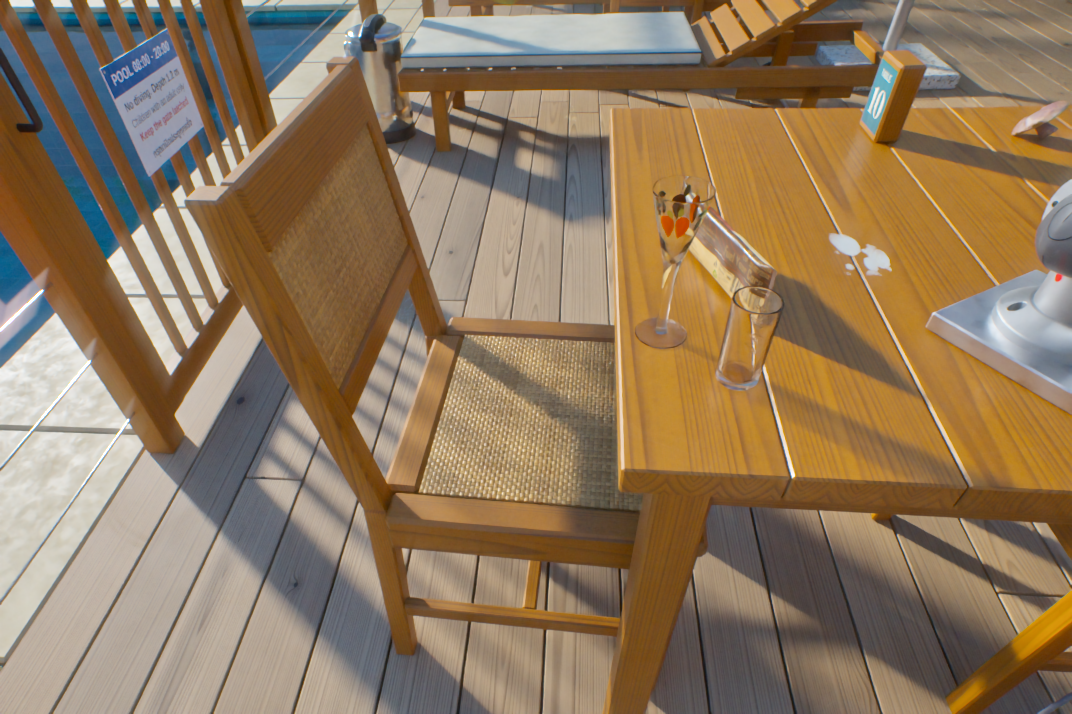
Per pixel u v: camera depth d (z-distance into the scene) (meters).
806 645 1.155
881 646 1.149
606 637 1.181
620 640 0.788
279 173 0.636
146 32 1.451
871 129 0.874
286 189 0.647
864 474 0.467
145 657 1.185
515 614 1.002
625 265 0.674
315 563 1.316
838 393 0.528
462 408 0.969
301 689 1.145
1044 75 3.110
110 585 1.296
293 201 0.658
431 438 0.928
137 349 1.421
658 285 0.646
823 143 0.873
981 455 0.476
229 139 1.816
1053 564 1.253
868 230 0.708
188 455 1.542
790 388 0.534
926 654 1.136
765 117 0.945
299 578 1.292
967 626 1.169
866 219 0.725
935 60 3.136
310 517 1.399
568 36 2.561
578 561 0.848
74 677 1.163
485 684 1.128
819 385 0.535
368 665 1.160
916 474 0.465
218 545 1.355
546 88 2.500
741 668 1.131
